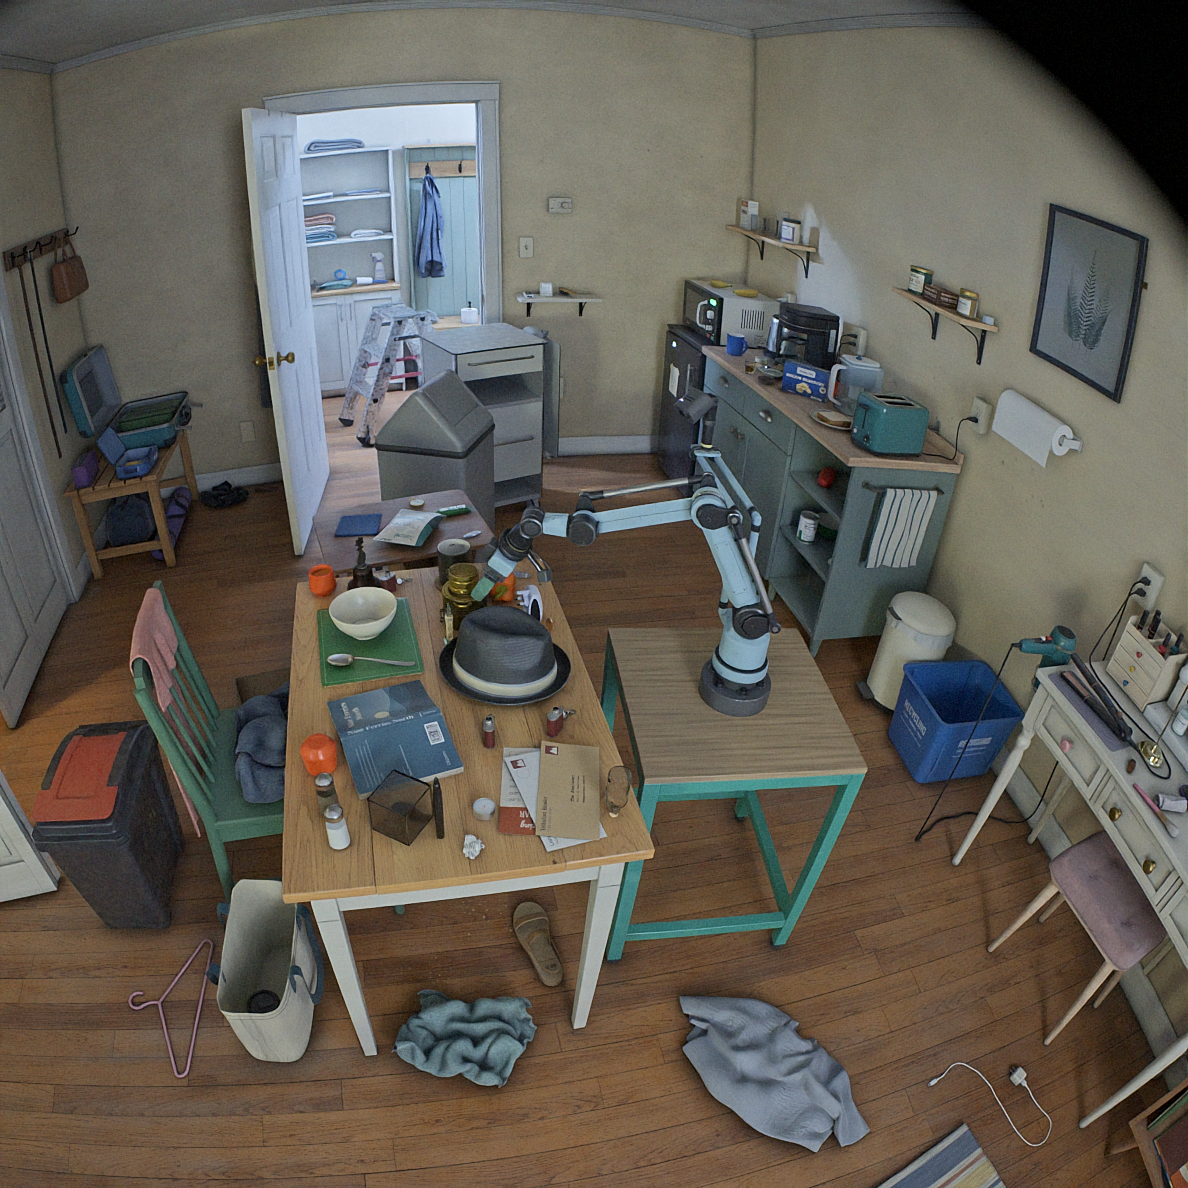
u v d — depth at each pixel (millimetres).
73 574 3272
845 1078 1599
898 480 2340
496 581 1608
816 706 1630
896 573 2614
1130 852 1319
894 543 2442
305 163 4210
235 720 1872
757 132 2974
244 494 3950
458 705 1575
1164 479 1391
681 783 1503
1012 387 1947
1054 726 1600
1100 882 1485
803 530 2780
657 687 1686
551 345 3262
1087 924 1453
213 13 2147
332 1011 1871
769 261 3317
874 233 2415
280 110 2744
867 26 1808
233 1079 1723
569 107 2910
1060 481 1838
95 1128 1593
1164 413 1321
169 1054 1764
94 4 1553
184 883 2166
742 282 3629
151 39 2318
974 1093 1551
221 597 3272
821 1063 1636
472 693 1597
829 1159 1498
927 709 2240
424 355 3319
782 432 2706
